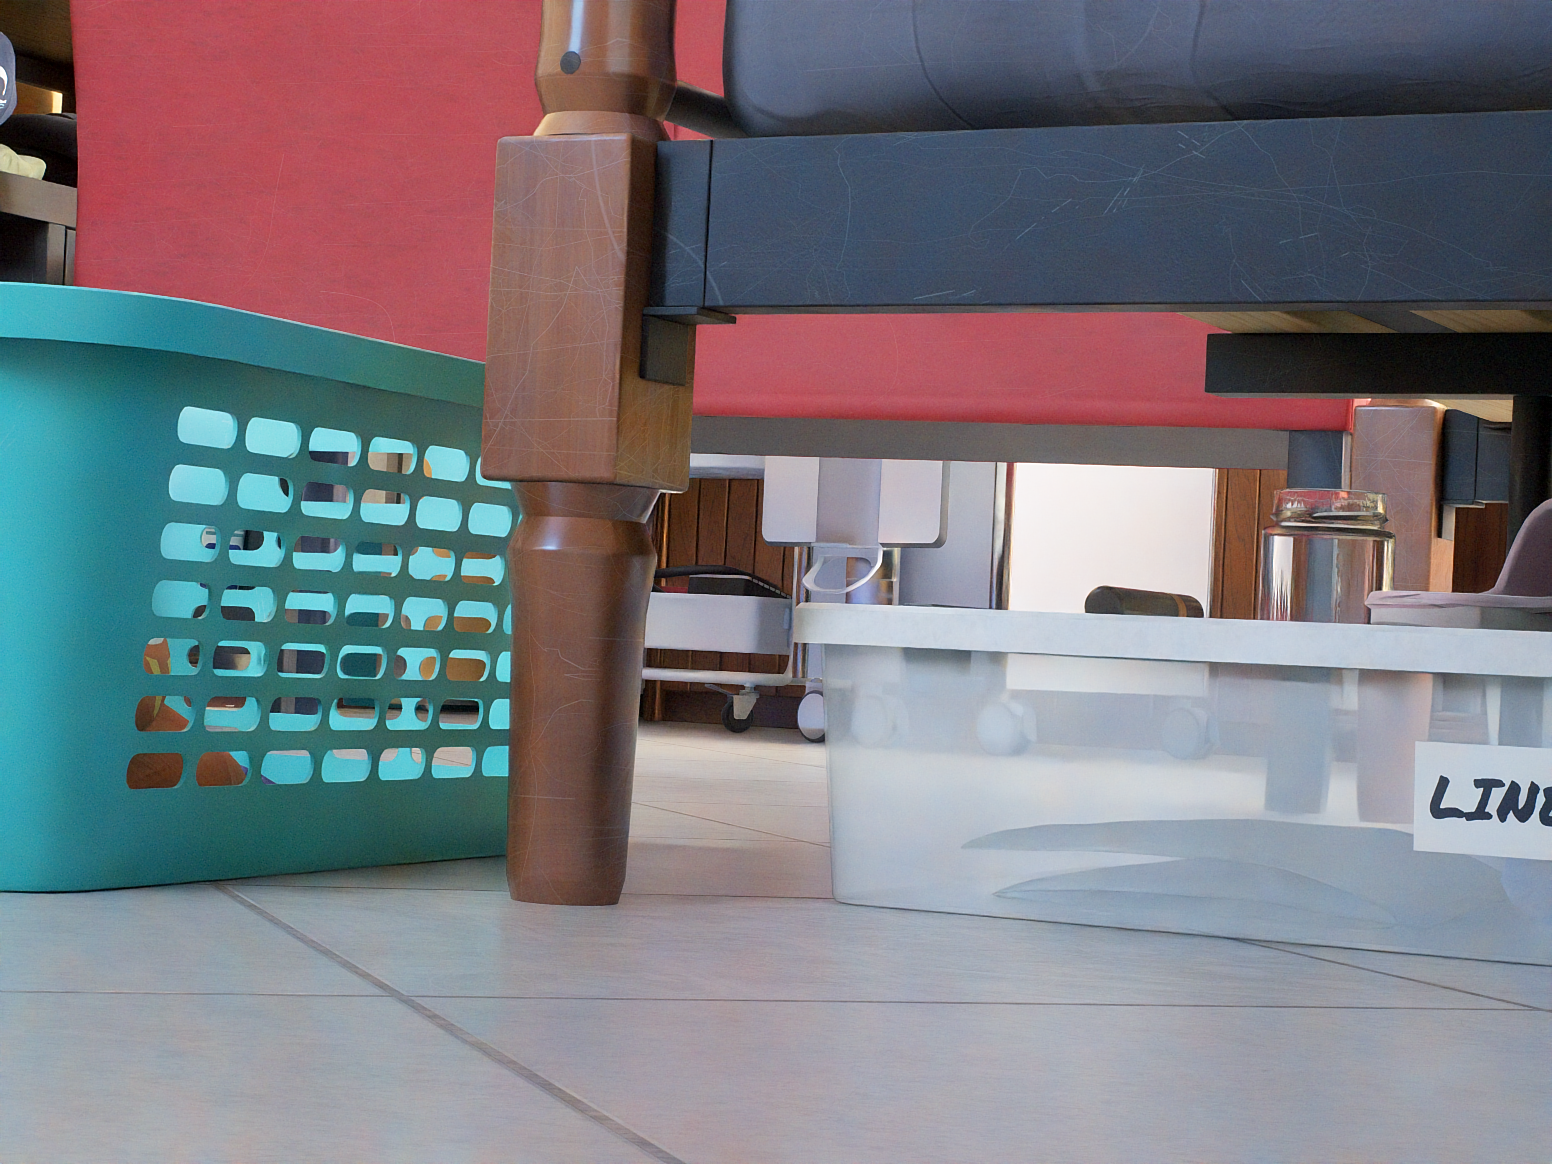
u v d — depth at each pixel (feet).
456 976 3.819
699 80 10.027
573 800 4.908
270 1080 2.870
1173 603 5.476
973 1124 2.807
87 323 4.541
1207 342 6.939
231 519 4.930
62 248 11.334
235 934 4.205
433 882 5.244
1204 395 9.545
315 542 12.423
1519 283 4.303
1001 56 4.781
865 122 4.952
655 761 11.141
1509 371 6.633
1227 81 4.636
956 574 13.808
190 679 4.891
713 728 16.045
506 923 4.558
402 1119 2.678
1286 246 4.456
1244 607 15.547
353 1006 3.464
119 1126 2.569
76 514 4.637
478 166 10.301
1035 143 4.637
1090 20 4.704
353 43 10.380
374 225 10.429
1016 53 4.770
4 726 4.640
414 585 5.485
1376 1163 2.694
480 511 6.287
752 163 4.849
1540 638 4.598
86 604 4.660
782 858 6.273
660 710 17.035
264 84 10.507
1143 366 9.609
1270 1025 3.712
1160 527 14.281
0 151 11.525
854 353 9.897
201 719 4.936
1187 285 4.520
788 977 3.994
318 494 12.425
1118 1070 3.231
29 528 4.617
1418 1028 3.756
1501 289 4.314
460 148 10.315
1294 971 4.403
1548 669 4.591
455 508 6.310
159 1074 2.874
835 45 4.903
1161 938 4.837
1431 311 6.340
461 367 5.387
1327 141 4.436
